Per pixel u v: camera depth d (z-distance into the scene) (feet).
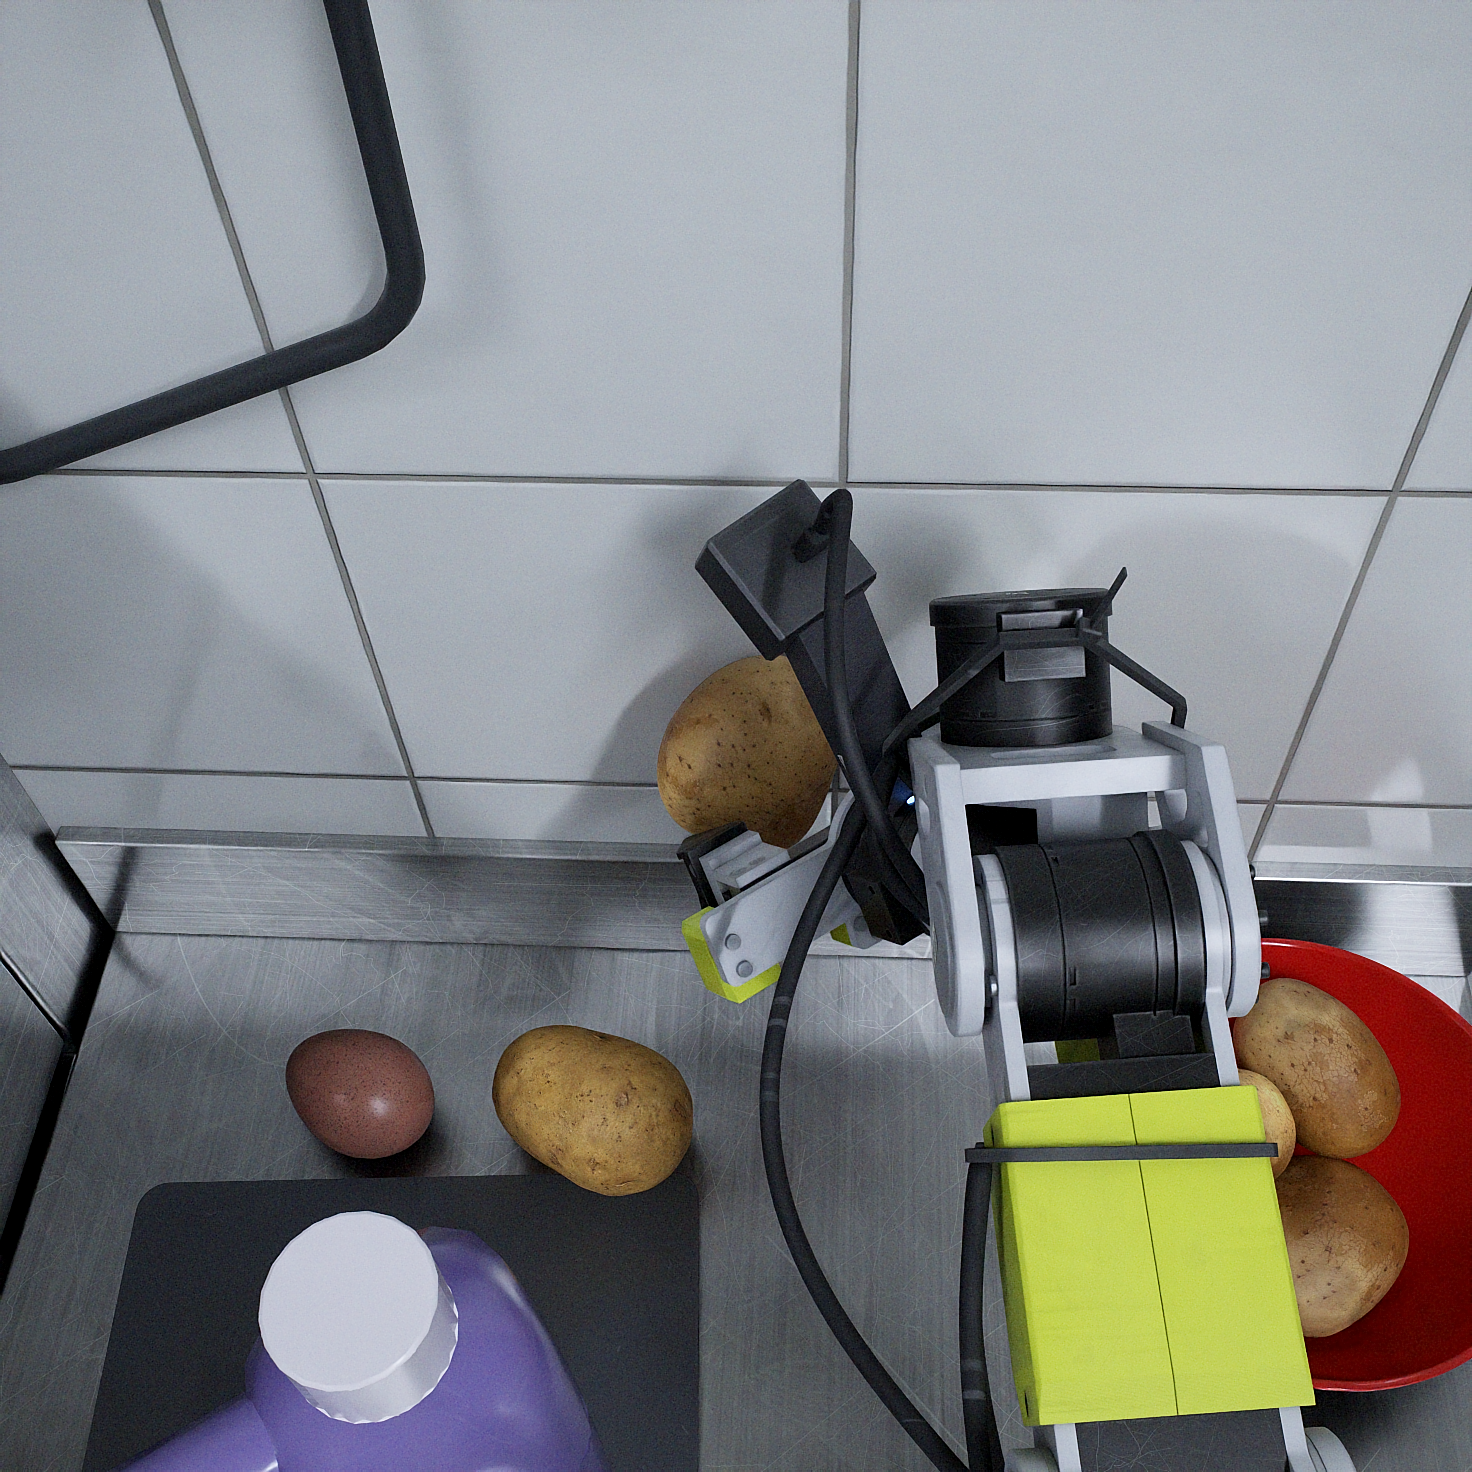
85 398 1.991
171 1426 2.468
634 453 2.013
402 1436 1.657
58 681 2.450
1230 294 1.776
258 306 1.863
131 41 1.609
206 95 1.652
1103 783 1.551
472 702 2.434
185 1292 2.585
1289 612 2.176
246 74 1.631
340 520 2.137
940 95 1.607
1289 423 1.916
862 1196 2.656
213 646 2.362
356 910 2.876
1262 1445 1.303
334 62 1.615
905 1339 2.522
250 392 1.833
